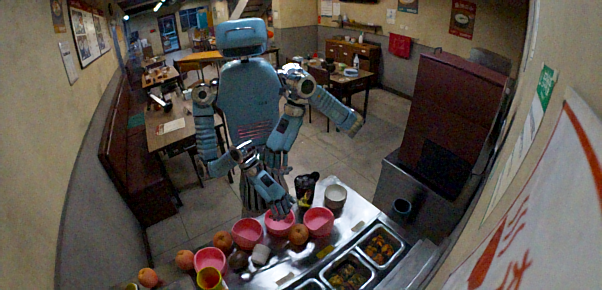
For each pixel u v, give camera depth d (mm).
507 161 354
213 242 780
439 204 967
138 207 1710
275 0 4284
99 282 654
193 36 9081
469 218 550
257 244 769
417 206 1100
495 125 1483
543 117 161
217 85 833
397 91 4032
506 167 333
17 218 307
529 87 369
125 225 1371
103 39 2279
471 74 663
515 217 119
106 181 1335
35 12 485
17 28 349
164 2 8611
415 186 1075
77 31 1191
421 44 3192
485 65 1179
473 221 427
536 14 395
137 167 1894
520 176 189
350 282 730
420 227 1121
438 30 2815
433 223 1031
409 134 1041
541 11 269
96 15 1923
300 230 800
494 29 2006
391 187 1230
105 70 2252
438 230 1011
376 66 4119
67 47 993
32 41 507
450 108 800
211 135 893
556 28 126
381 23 3664
